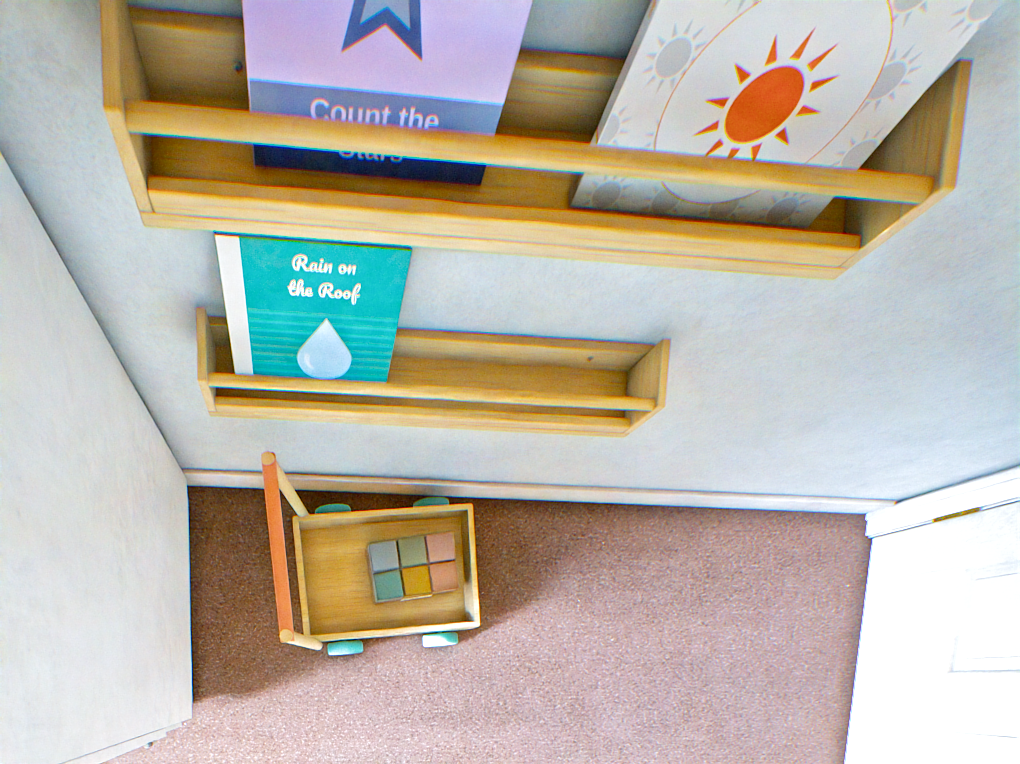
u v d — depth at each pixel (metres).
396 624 1.449
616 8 0.417
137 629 0.952
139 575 0.962
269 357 0.776
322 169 0.480
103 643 0.788
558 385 0.870
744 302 0.734
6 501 0.528
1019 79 0.462
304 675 1.505
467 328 0.796
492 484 1.401
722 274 0.685
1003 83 0.465
